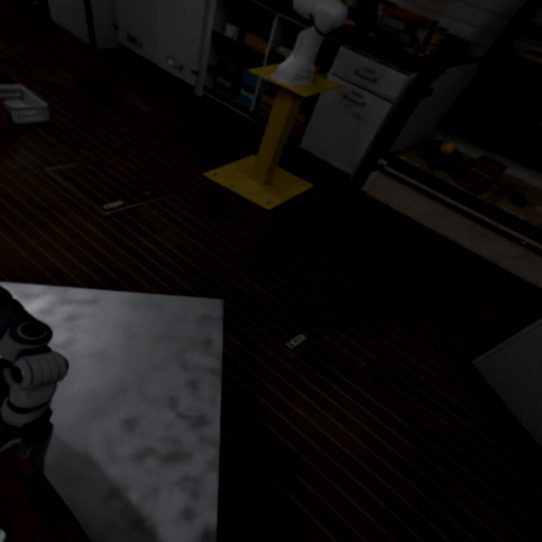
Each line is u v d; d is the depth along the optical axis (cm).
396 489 147.7
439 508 146.8
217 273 205.1
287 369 173.1
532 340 169.7
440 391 181.8
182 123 310.0
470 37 263.2
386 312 210.2
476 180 245.9
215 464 83.8
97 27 359.9
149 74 359.6
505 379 182.1
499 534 146.6
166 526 75.2
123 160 259.0
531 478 162.7
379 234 259.6
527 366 172.7
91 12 350.7
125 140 276.1
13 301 52.0
